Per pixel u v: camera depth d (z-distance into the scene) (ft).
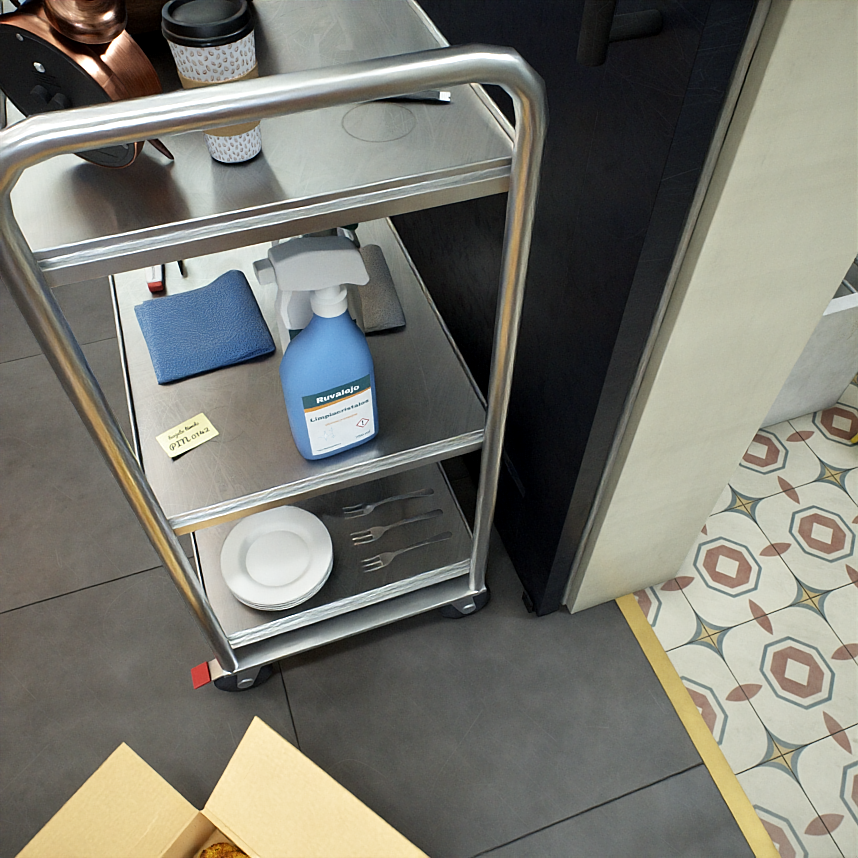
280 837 3.107
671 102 1.876
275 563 3.597
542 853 3.487
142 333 3.209
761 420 3.199
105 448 2.150
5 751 3.738
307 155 2.009
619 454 3.101
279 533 3.698
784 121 1.950
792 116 1.947
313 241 2.201
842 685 3.977
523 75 1.713
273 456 2.824
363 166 1.980
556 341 2.928
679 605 4.245
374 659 4.038
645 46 1.916
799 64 1.826
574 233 2.551
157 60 2.312
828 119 1.999
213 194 1.900
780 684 3.977
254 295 3.317
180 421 2.921
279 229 1.872
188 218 1.800
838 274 2.566
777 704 3.913
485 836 3.527
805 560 4.424
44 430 4.957
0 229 1.569
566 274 2.766
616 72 2.068
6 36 1.667
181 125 1.532
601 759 3.740
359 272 2.294
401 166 1.982
